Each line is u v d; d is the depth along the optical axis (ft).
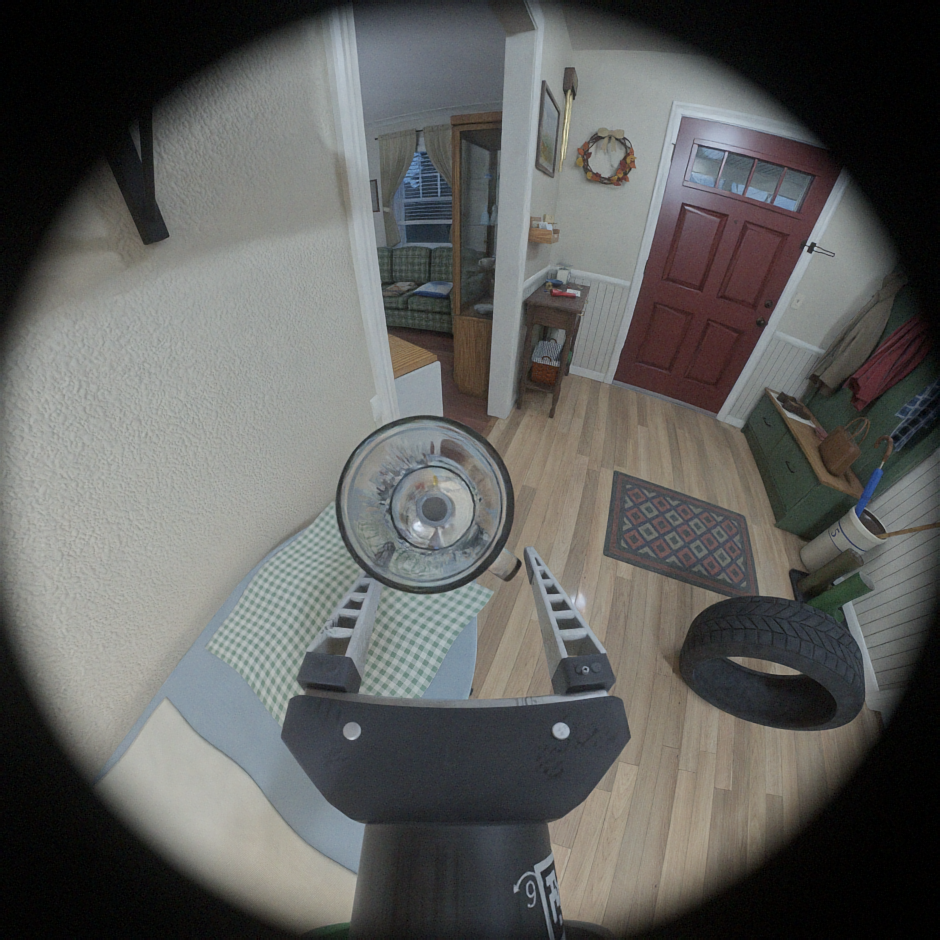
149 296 0.689
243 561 1.457
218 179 0.703
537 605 0.464
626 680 3.249
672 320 6.277
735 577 4.097
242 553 1.441
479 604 1.257
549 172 4.133
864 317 3.425
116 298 0.597
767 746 2.362
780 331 5.053
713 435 6.776
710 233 4.563
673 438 6.603
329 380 1.732
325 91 0.826
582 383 8.148
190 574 1.139
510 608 4.011
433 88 4.967
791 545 4.433
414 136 7.142
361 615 0.394
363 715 0.258
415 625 1.190
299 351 1.441
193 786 0.654
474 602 1.263
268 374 1.310
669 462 6.021
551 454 6.114
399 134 7.157
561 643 0.356
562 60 2.919
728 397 6.781
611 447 6.304
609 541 4.705
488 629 3.812
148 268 0.648
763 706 2.475
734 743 2.482
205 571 1.222
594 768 0.211
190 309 0.843
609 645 3.589
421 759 0.223
